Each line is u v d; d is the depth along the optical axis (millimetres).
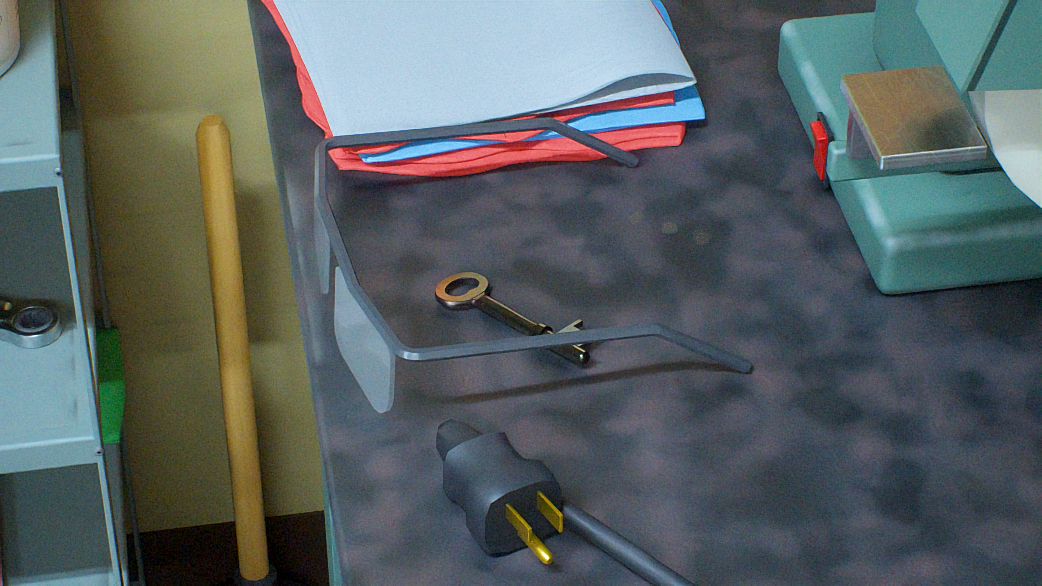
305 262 1028
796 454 936
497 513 880
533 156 1083
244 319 1791
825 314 1001
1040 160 889
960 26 850
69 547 1667
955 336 990
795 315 1001
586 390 965
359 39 1120
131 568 2040
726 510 912
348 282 949
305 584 2085
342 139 1027
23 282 1567
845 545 898
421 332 993
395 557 894
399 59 1107
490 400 960
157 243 1849
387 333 927
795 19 1119
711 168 1080
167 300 1883
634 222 1049
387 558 893
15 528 1682
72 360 1508
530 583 883
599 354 982
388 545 899
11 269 1578
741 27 1168
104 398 1778
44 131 1347
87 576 1646
